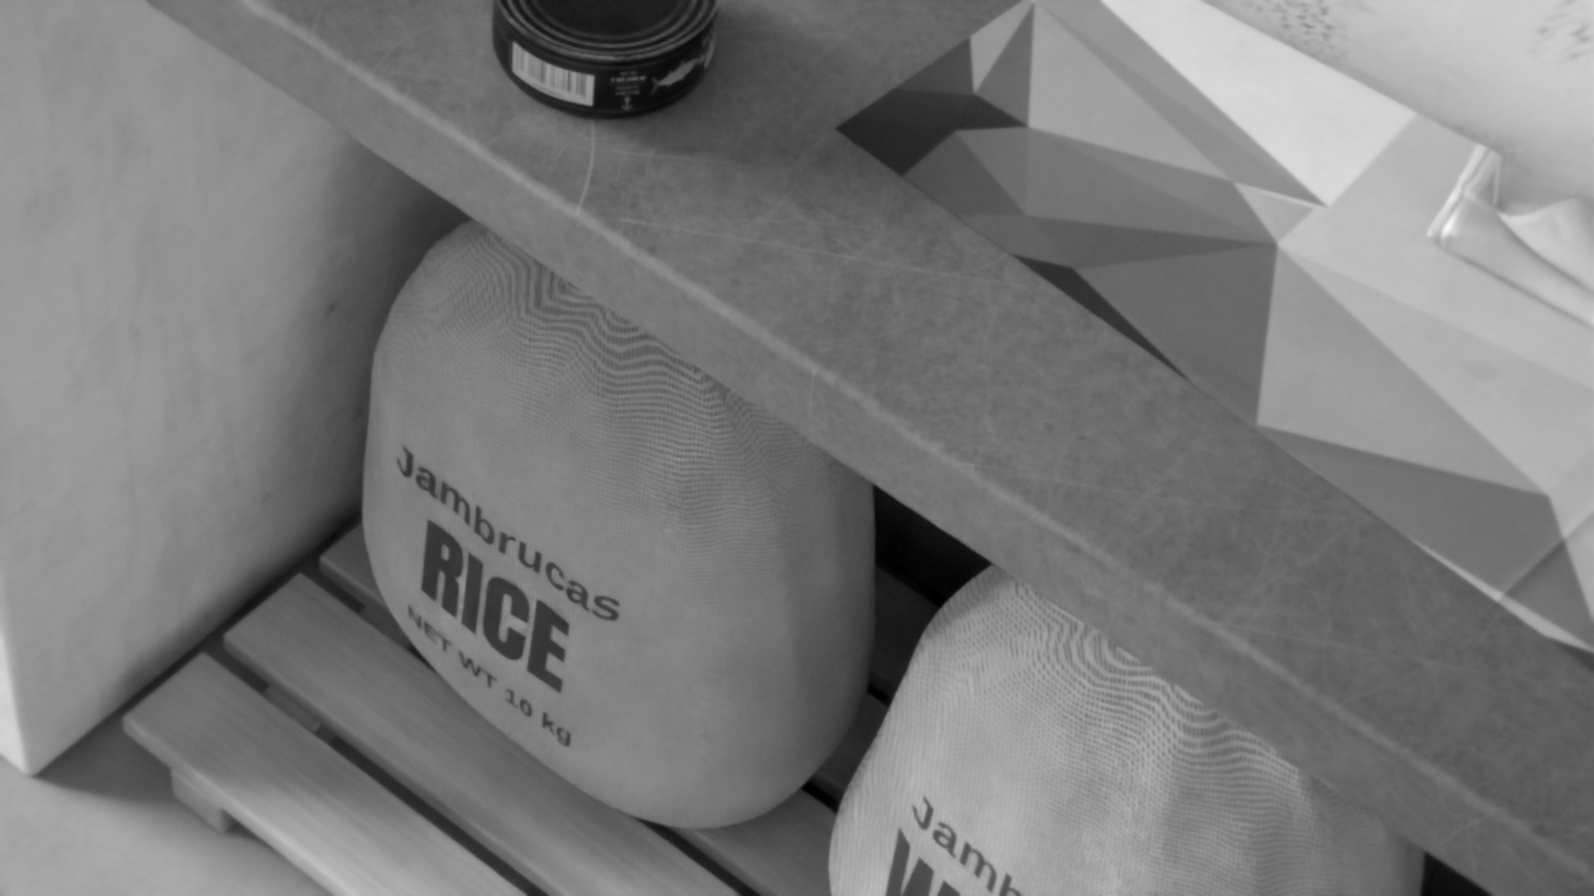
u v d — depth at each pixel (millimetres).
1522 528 1088
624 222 1147
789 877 1918
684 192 1159
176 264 1785
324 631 2006
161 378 1837
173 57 1676
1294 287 1153
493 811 1930
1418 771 1023
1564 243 1141
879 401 1102
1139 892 1626
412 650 2031
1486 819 1015
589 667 1828
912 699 1708
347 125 1211
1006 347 1123
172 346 1828
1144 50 1229
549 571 1800
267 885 1939
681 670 1800
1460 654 1052
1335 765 1048
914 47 1220
